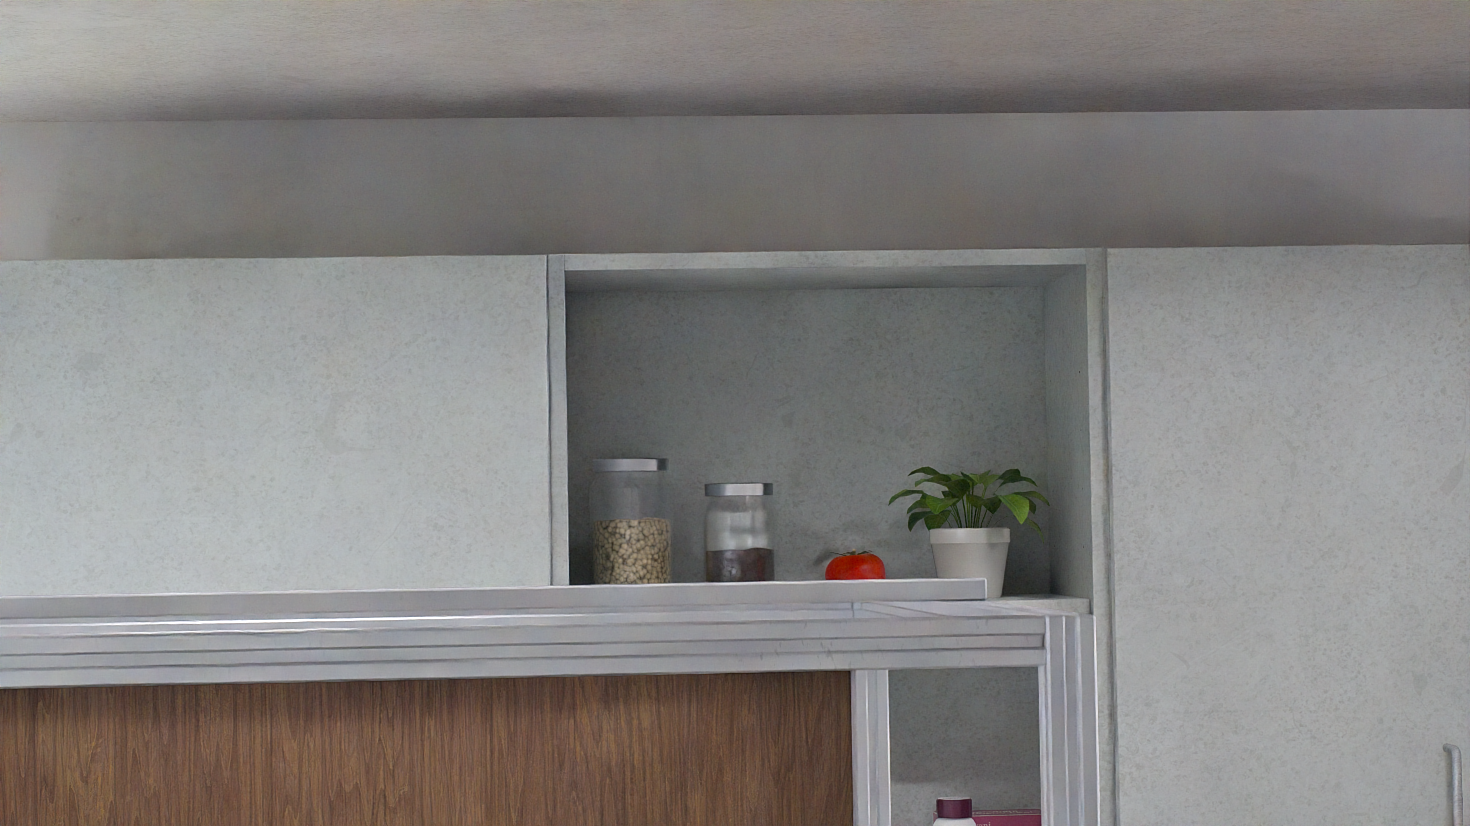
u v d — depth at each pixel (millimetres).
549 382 3123
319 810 2572
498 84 3178
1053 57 3057
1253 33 2927
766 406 3421
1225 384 3144
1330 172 3485
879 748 2590
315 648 1695
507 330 3105
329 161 3422
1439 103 3448
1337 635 3139
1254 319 3149
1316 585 3140
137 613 2042
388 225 3423
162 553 3076
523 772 2590
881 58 3044
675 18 2784
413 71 3078
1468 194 3493
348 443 3091
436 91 3221
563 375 3124
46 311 3080
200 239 3410
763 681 2613
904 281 3344
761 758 2610
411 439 3095
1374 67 3162
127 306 3085
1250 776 3128
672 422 3415
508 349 3104
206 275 3091
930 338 3435
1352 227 3484
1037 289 3444
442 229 3426
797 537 3417
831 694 2618
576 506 3405
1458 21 2876
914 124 3461
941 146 3462
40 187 3403
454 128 3432
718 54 3001
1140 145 3474
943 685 3419
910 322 3435
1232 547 3137
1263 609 3136
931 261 3151
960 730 3418
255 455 3086
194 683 1688
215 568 3078
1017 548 3430
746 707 2610
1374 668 3140
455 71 3083
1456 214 3491
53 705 2555
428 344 3100
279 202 3417
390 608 2058
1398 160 3490
